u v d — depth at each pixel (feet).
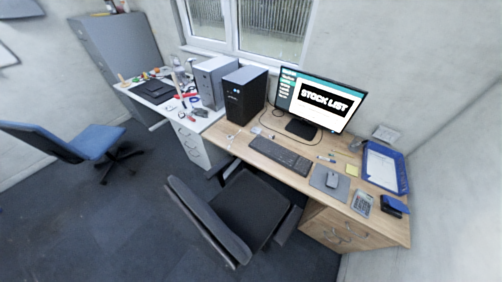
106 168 5.280
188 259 3.635
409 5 1.865
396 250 2.336
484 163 1.586
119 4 5.067
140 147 6.056
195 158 5.132
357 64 2.735
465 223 1.525
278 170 2.848
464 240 1.455
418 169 2.719
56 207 4.190
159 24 4.858
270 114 4.074
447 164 2.128
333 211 2.589
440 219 1.860
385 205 2.384
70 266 3.274
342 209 2.375
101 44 4.230
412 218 2.344
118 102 6.565
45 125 4.754
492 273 1.123
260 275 3.491
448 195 1.900
